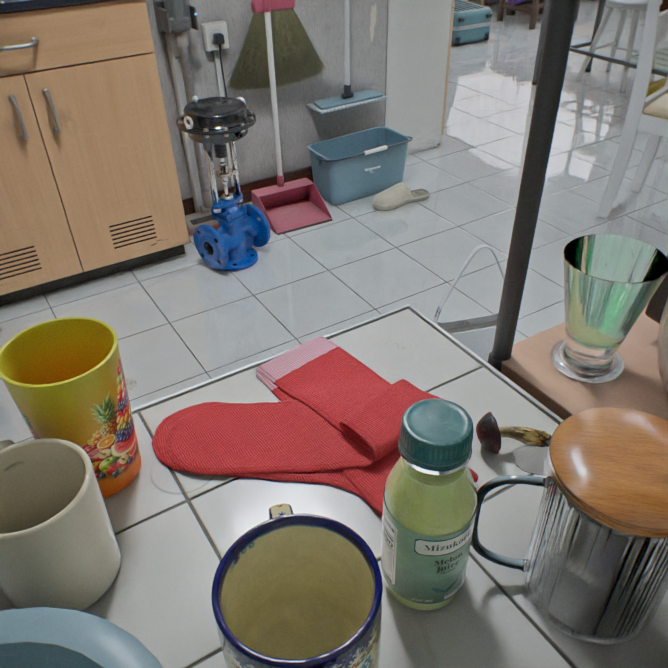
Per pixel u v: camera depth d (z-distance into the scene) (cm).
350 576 39.4
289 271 236.4
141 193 221.9
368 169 275.1
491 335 186.2
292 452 54.2
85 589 43.0
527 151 51.8
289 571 40.9
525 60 443.6
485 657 41.1
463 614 43.4
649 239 248.1
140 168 217.3
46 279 220.3
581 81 404.1
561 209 269.5
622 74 382.3
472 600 44.1
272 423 56.9
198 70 243.6
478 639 42.0
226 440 55.4
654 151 267.5
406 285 227.2
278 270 237.1
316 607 42.9
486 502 50.5
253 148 271.7
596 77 409.9
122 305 221.0
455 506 37.6
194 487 52.3
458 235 254.5
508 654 41.2
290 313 215.3
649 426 39.1
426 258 241.4
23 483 44.9
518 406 58.9
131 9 191.5
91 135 203.9
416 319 69.9
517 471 52.9
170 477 53.2
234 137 207.5
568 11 45.0
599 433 38.7
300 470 52.7
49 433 46.4
